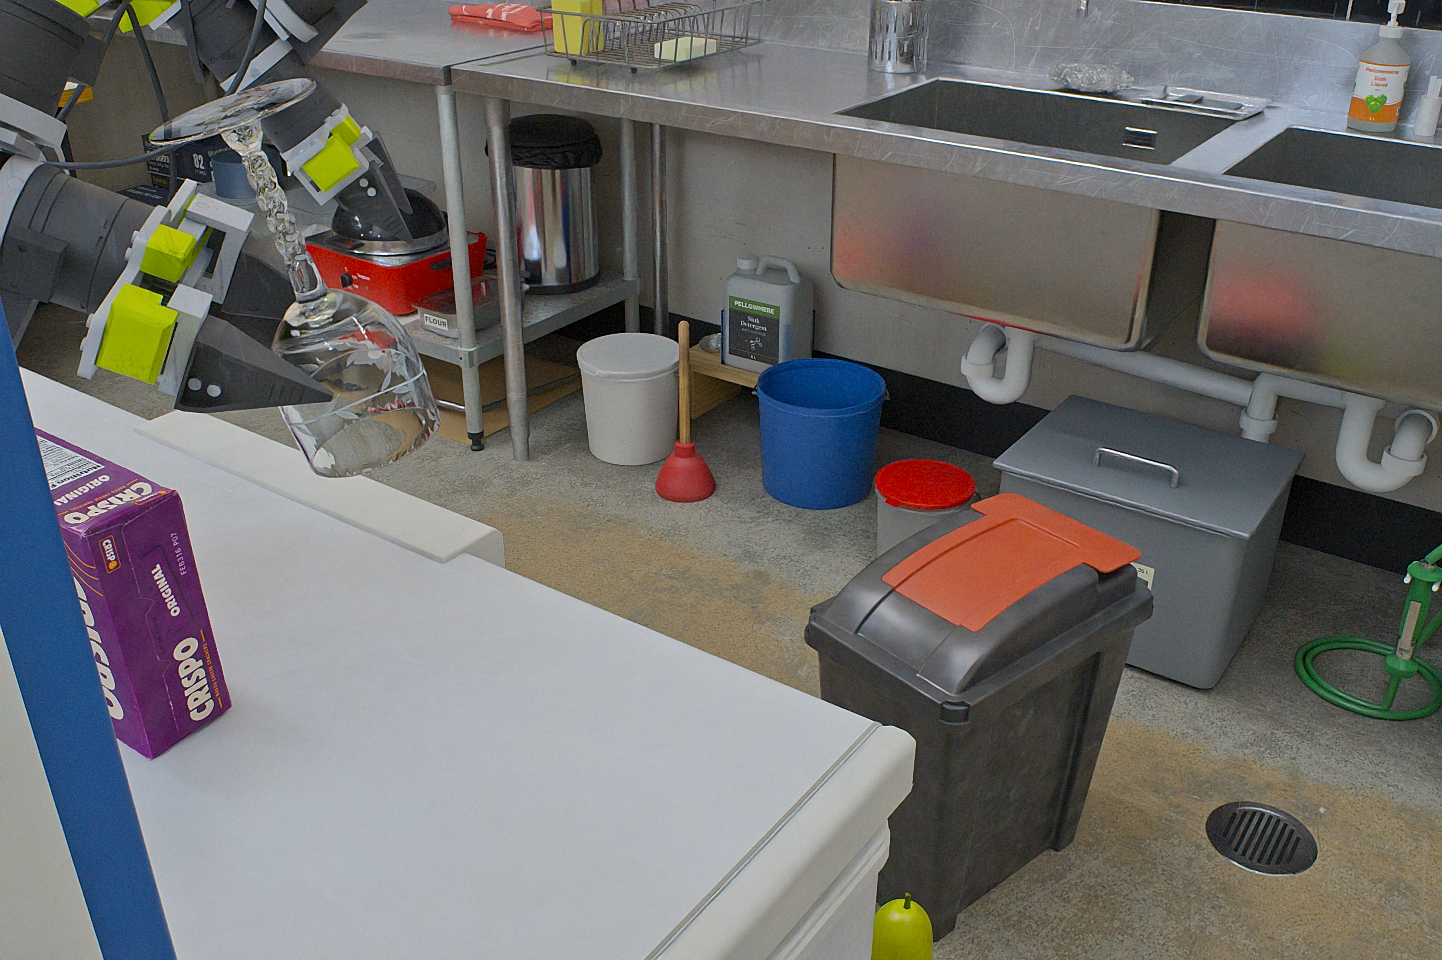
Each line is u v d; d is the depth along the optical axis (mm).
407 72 2746
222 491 1097
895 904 1502
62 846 125
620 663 884
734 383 3411
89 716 126
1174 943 1803
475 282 3157
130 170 4136
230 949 663
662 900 695
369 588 965
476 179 3768
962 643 1607
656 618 2513
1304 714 2255
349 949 664
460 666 880
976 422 3110
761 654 2410
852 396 3011
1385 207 1804
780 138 2294
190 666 796
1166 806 2050
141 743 788
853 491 2893
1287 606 2556
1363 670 2369
